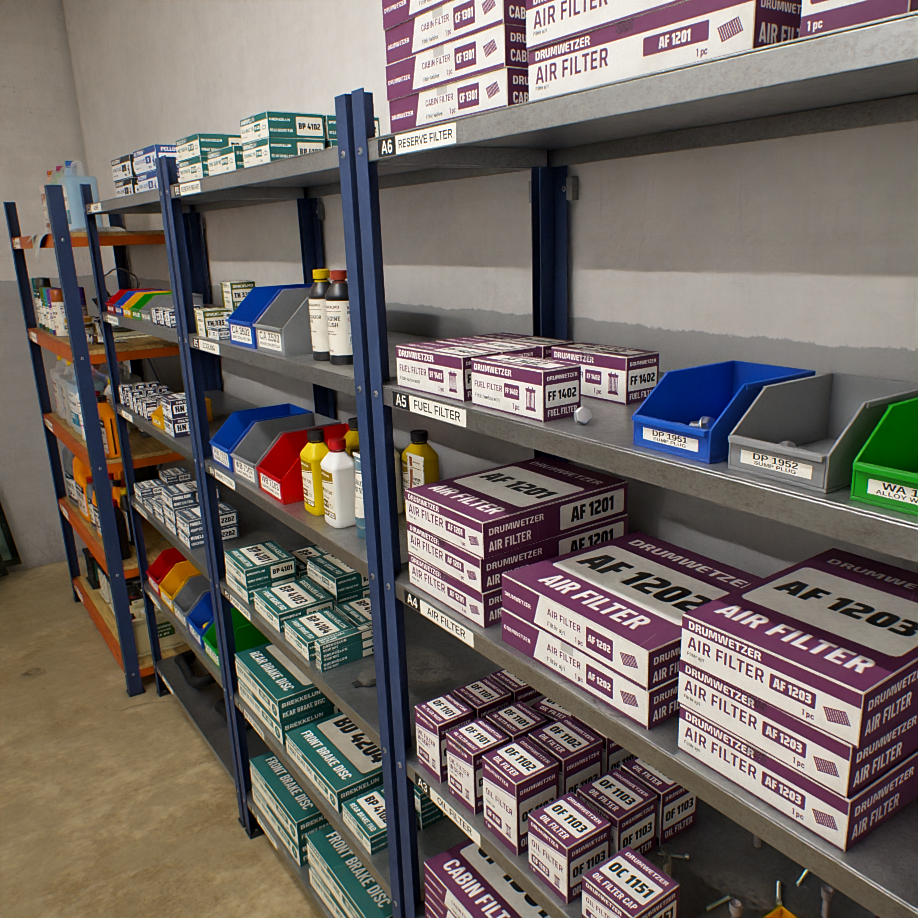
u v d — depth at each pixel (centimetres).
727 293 121.9
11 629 396.4
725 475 77.6
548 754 129.9
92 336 314.1
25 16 417.1
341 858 203.4
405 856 156.4
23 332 445.5
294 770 205.1
